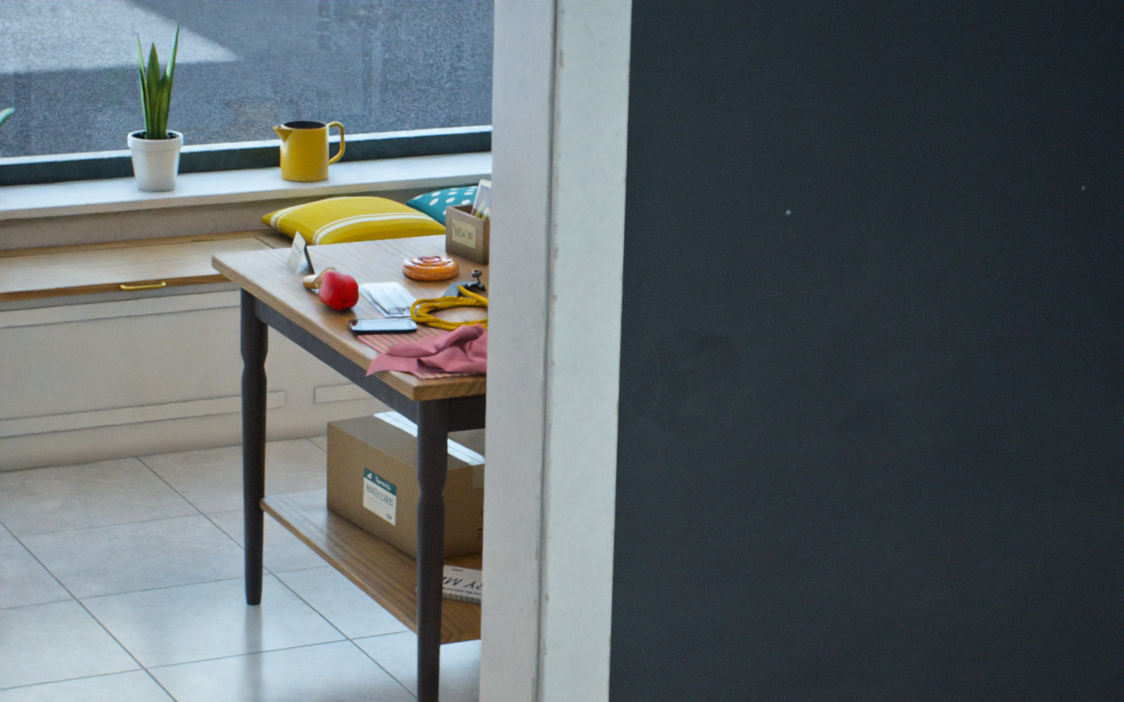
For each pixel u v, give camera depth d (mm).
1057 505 4150
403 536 6568
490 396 3898
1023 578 4156
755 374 3895
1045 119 3988
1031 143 3988
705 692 3982
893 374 3985
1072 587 4195
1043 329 4068
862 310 3940
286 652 6682
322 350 6426
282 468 7876
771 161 3829
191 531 7403
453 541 6541
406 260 6658
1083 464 4151
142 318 7843
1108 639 4244
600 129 3696
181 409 7943
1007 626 4164
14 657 6614
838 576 4026
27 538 7325
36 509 7524
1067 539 4171
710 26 3746
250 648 6699
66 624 6805
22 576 7082
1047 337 4074
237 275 6651
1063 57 3976
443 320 6255
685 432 3873
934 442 4039
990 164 3969
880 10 3842
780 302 3885
